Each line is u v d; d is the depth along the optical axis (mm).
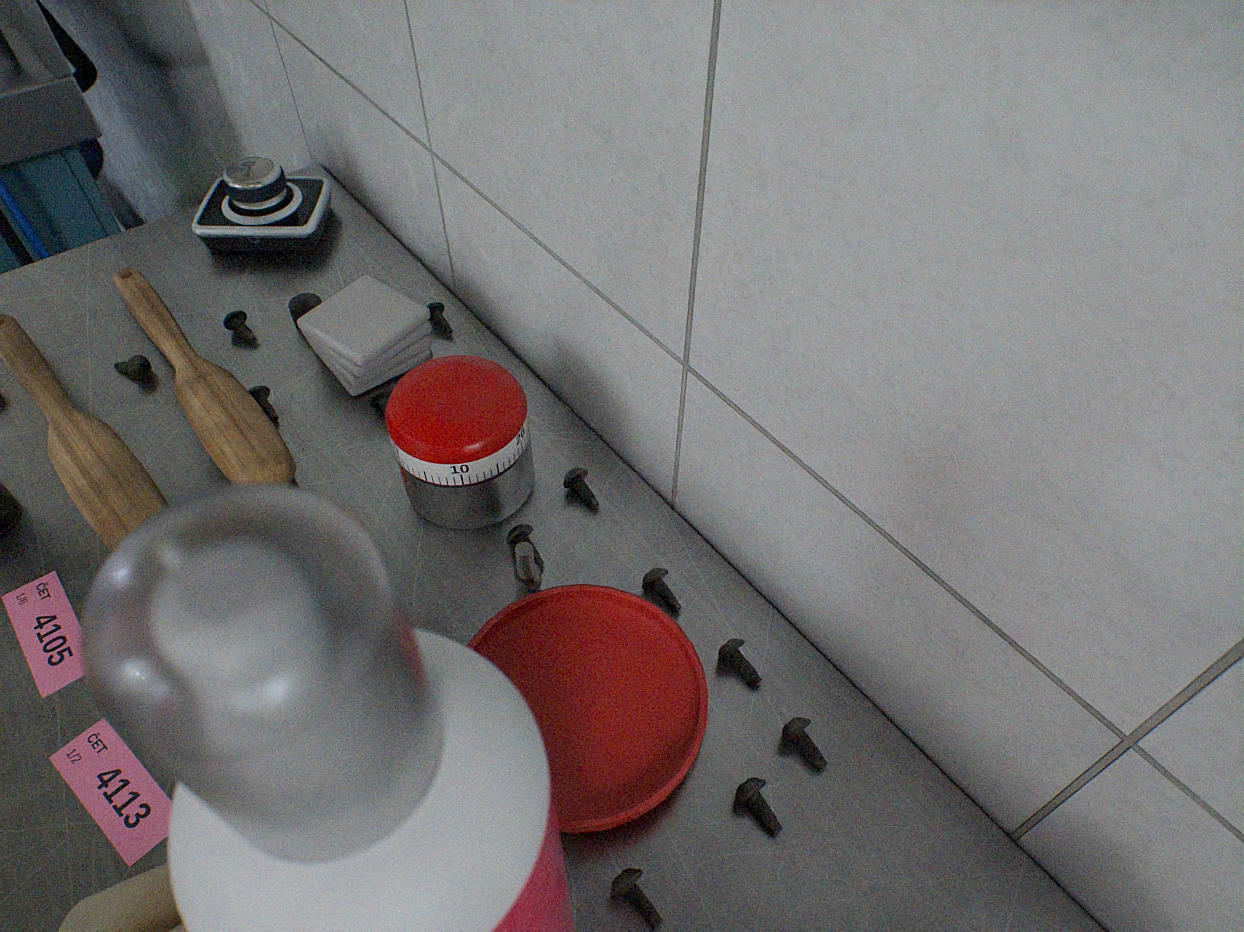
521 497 405
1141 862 273
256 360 470
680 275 318
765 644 369
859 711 351
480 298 486
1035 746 287
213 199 532
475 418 363
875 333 253
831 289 258
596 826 302
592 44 292
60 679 349
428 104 416
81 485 367
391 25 406
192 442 432
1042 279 200
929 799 329
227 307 497
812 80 225
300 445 432
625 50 279
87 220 730
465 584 384
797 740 336
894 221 227
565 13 295
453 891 129
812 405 293
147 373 456
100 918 292
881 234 232
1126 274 184
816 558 339
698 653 366
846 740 343
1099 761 266
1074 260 192
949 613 289
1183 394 187
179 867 131
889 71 206
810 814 324
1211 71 153
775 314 285
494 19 332
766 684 357
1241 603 200
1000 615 269
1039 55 176
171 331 445
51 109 647
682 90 267
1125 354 193
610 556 395
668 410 376
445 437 359
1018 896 308
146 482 367
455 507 386
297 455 428
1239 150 156
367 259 528
